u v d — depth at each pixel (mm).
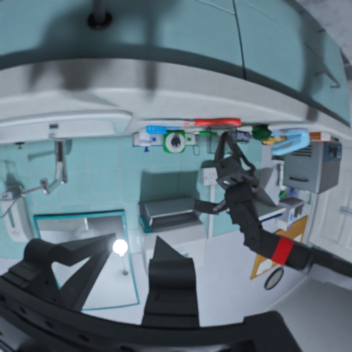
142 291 844
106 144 676
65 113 188
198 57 185
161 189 794
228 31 196
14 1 78
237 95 188
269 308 1525
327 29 154
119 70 137
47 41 117
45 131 431
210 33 186
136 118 297
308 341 865
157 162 769
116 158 700
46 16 107
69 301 68
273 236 221
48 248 61
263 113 232
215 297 1088
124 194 733
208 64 192
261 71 226
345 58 852
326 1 98
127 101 177
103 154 677
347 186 1120
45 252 59
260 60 224
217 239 981
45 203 600
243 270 1147
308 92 288
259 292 1345
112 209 720
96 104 176
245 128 458
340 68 394
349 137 403
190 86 165
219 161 292
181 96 167
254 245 232
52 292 54
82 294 75
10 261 535
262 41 222
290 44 253
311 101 295
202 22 179
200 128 497
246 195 279
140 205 754
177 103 197
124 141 702
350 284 118
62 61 115
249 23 208
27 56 112
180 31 171
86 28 131
